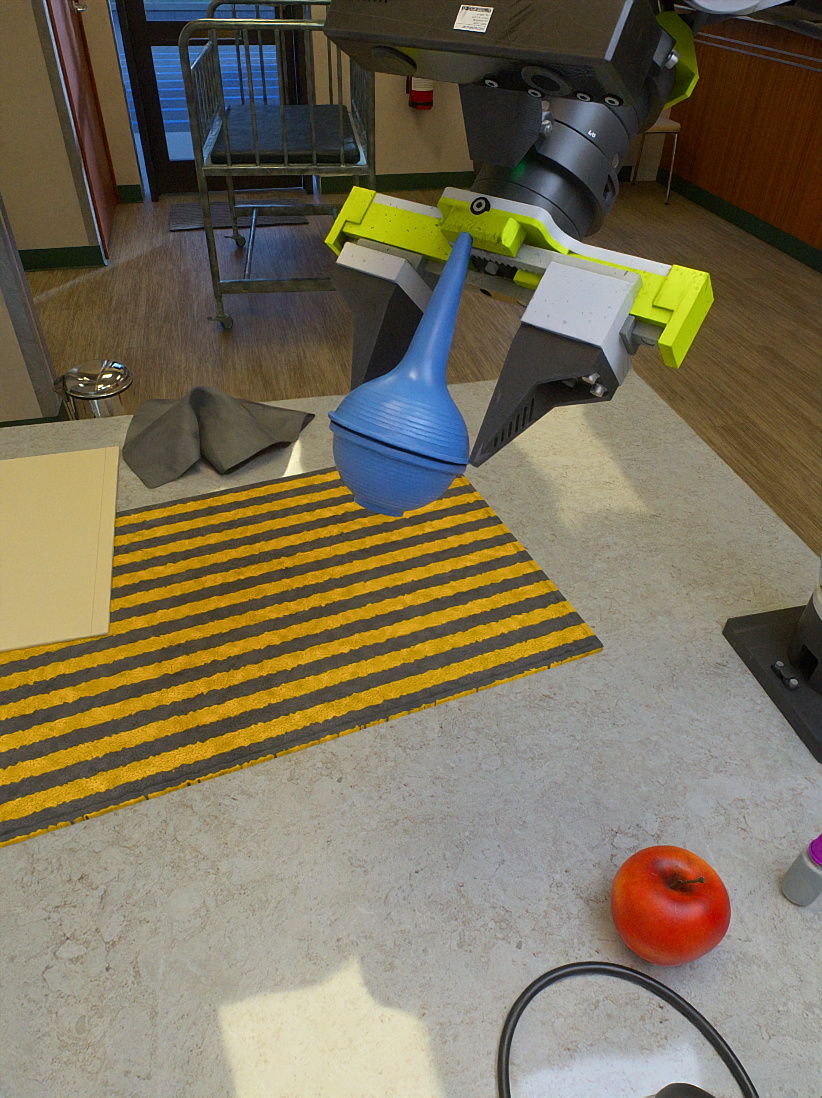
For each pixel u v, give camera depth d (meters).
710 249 4.140
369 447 0.308
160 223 4.259
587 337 0.293
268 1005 0.426
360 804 0.526
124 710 0.577
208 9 3.295
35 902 0.467
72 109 3.364
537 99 0.291
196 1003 0.426
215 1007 0.425
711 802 0.533
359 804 0.526
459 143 4.799
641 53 0.241
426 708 0.590
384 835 0.508
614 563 0.731
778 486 2.376
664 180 5.138
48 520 0.748
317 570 0.707
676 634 0.660
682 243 4.206
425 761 0.554
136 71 4.222
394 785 0.538
